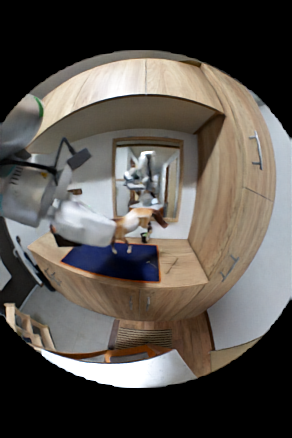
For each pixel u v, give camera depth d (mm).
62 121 202
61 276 429
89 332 443
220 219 320
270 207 167
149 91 132
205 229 438
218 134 227
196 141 439
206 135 316
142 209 265
